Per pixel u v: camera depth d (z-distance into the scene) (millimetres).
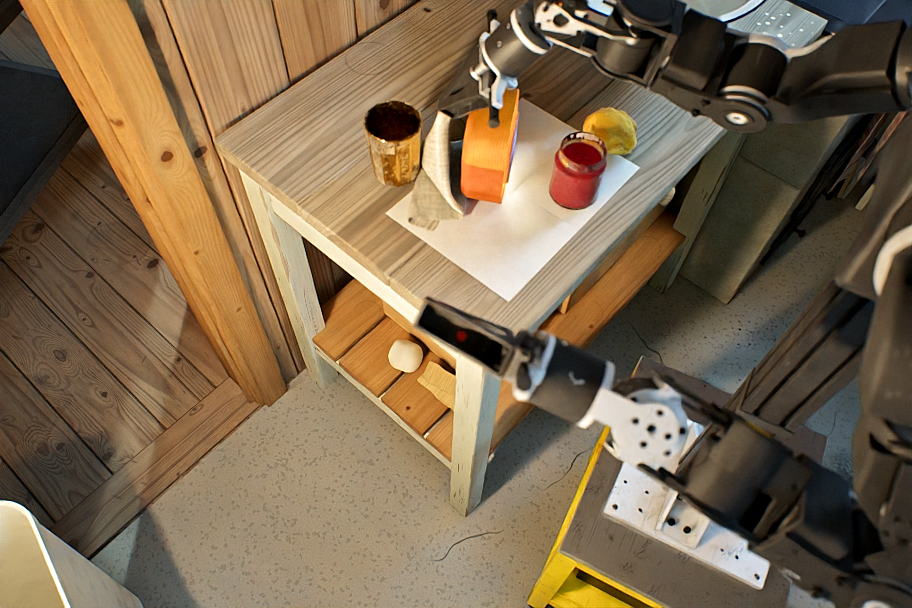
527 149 1026
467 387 1027
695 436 1069
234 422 1642
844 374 698
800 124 1369
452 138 990
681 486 563
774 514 548
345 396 1688
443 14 1182
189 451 1603
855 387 1730
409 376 1454
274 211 1137
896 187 508
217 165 1098
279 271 1300
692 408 612
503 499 1568
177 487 1566
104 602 1170
